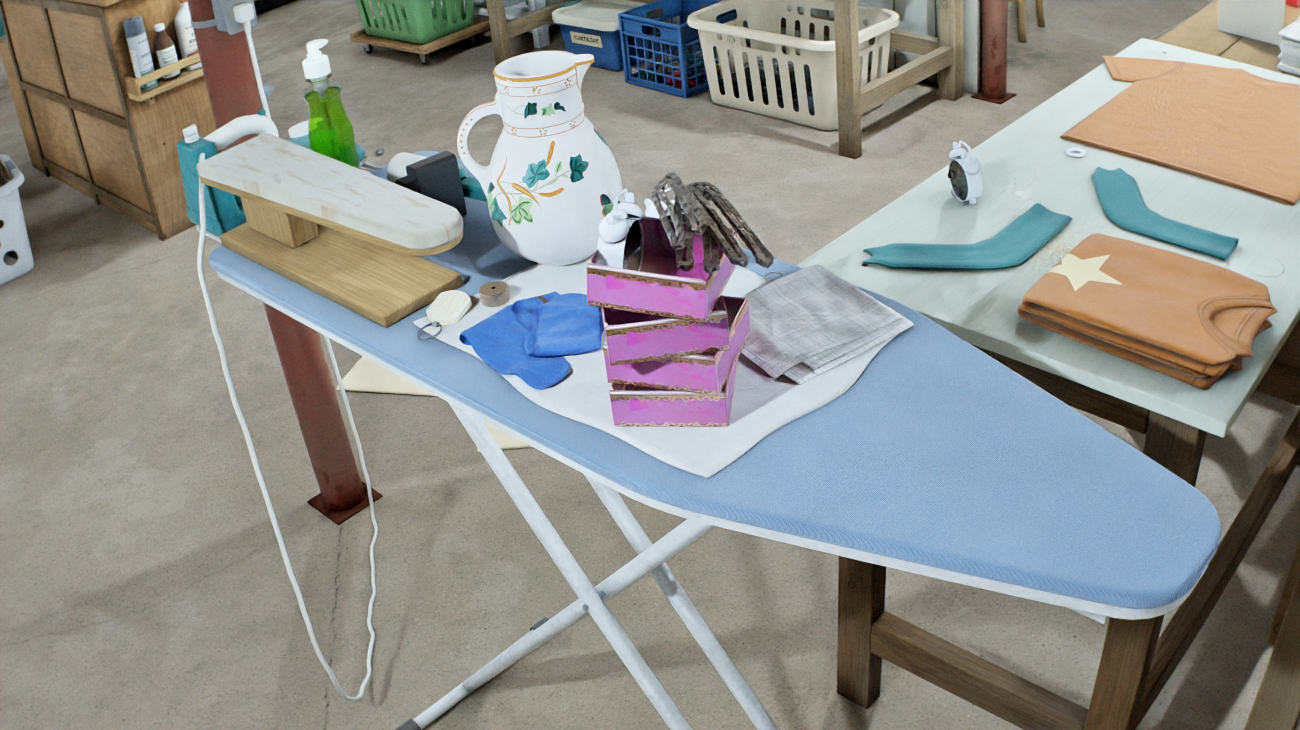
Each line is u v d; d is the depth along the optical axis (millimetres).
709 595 2170
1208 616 1967
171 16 3477
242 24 1857
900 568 932
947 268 1456
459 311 1261
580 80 1254
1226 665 1865
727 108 4157
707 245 1000
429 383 1190
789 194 3526
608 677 2024
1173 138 1744
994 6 3848
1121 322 1253
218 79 1933
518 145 1255
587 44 4609
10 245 3593
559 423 1094
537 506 1465
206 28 1880
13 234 3583
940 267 1458
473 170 1303
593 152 1270
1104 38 4574
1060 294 1314
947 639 2014
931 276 1452
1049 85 4142
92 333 3263
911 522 935
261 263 1428
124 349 3159
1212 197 1576
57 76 3874
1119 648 1452
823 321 1175
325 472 2406
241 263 1447
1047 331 1326
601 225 999
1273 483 1937
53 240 3892
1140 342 1239
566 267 1337
